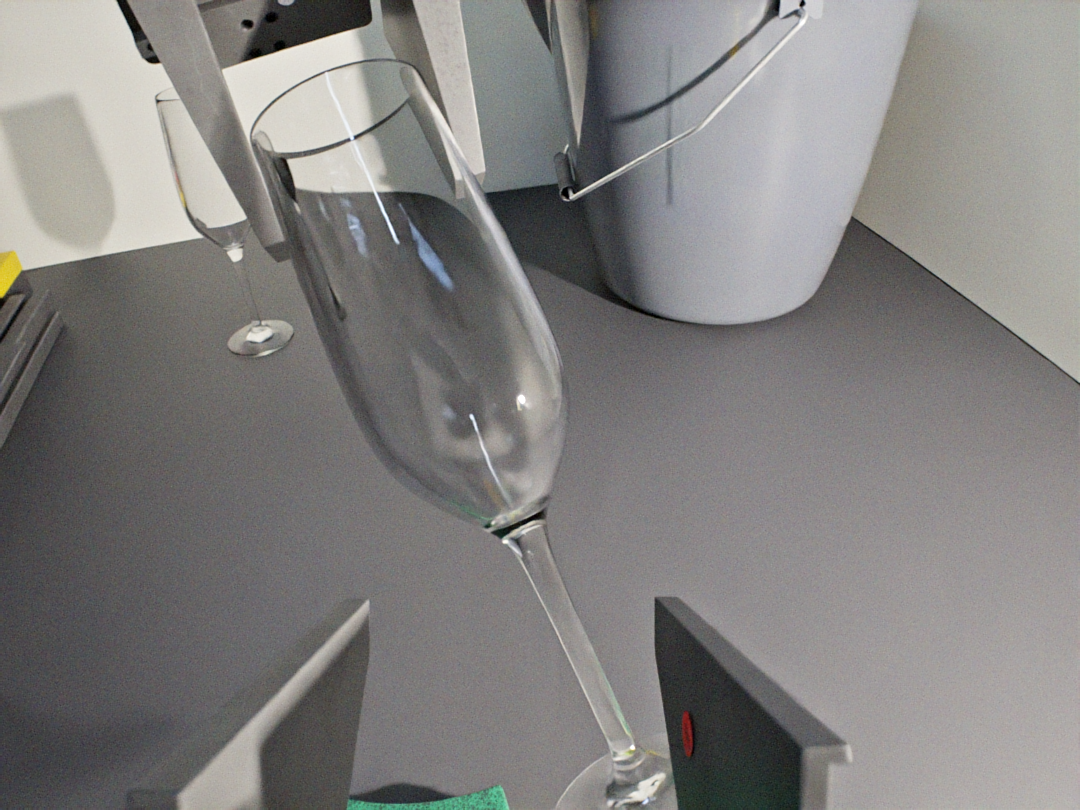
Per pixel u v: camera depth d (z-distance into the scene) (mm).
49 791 332
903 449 501
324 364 620
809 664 375
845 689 362
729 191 532
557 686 374
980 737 334
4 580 442
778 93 481
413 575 436
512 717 361
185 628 410
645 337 629
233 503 491
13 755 347
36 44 691
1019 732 334
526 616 410
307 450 532
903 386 558
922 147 675
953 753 329
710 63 473
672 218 560
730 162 516
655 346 617
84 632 409
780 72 471
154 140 775
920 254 710
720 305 609
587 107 550
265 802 75
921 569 419
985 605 395
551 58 831
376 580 434
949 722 342
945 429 516
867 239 762
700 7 451
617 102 523
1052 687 351
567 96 573
